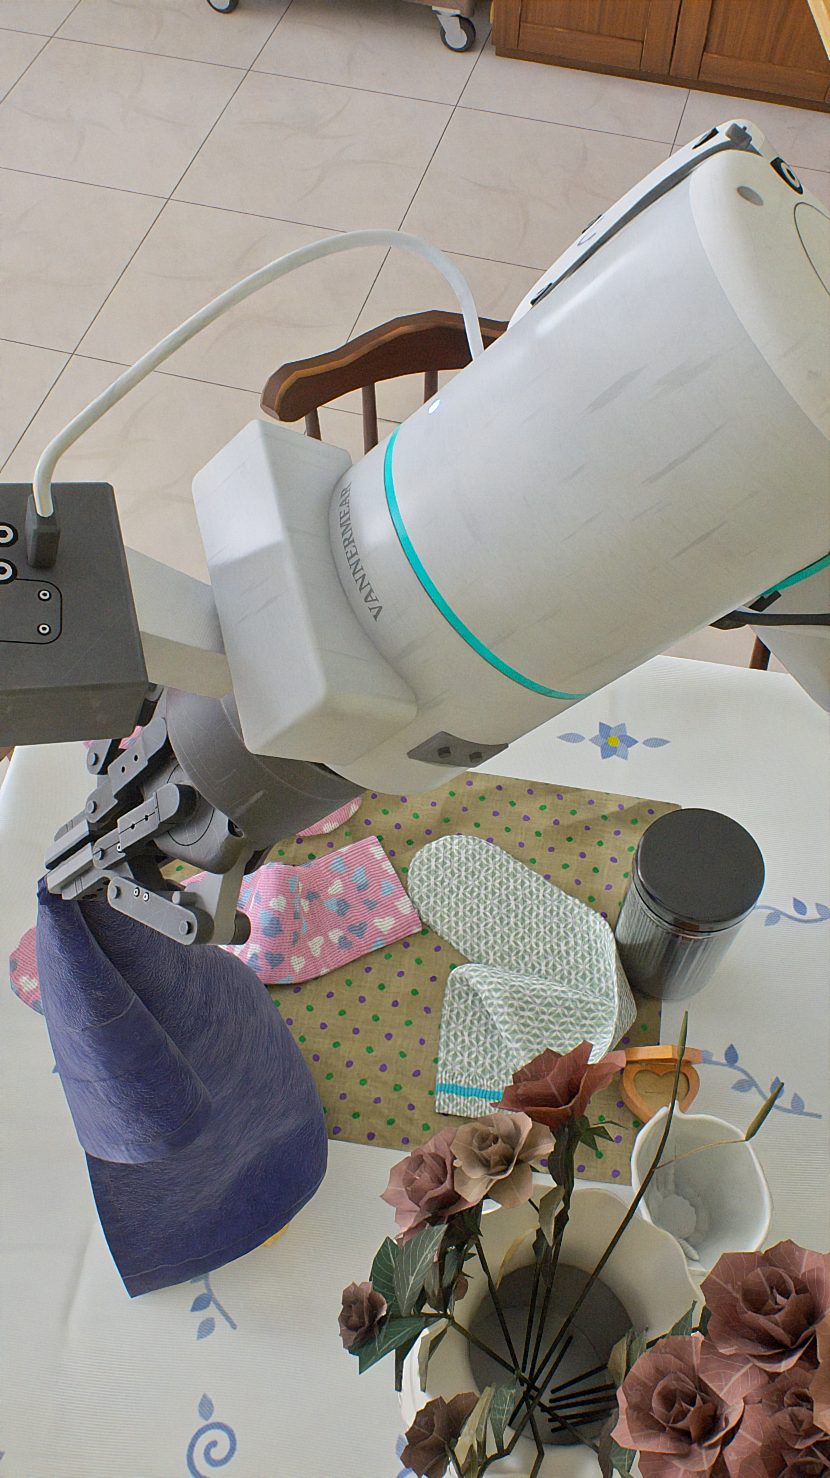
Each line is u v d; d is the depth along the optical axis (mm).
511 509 338
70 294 2411
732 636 2011
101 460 2195
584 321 323
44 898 548
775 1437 430
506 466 337
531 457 332
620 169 2614
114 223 2518
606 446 319
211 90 2748
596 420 319
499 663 365
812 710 1037
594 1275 640
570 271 395
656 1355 486
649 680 1046
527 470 333
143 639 366
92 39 2847
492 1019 902
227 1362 793
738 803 998
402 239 344
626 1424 492
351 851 964
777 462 306
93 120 2692
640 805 995
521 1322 798
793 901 955
